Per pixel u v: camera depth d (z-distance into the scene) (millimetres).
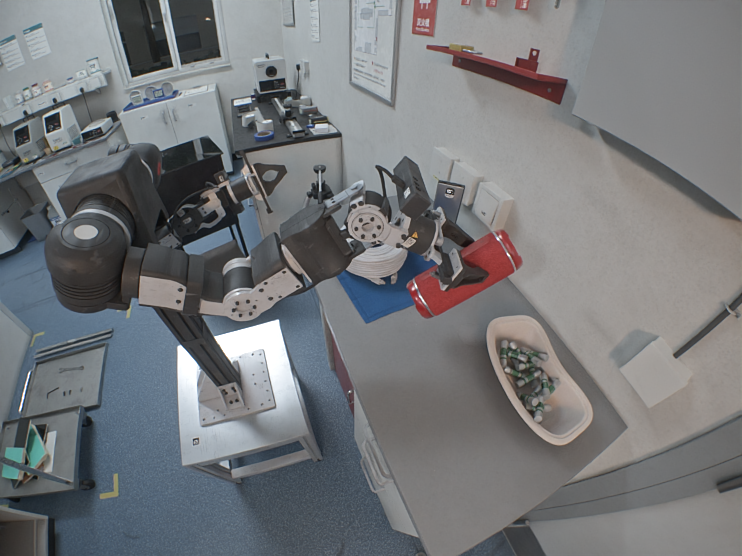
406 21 731
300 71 2098
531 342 533
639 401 404
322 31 1395
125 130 2108
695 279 291
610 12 237
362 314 600
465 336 567
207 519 955
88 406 1192
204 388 812
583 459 390
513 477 384
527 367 488
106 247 285
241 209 769
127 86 2174
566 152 451
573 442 412
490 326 525
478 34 525
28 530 668
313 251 395
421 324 586
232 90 2627
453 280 392
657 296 354
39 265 1960
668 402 348
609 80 283
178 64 2260
